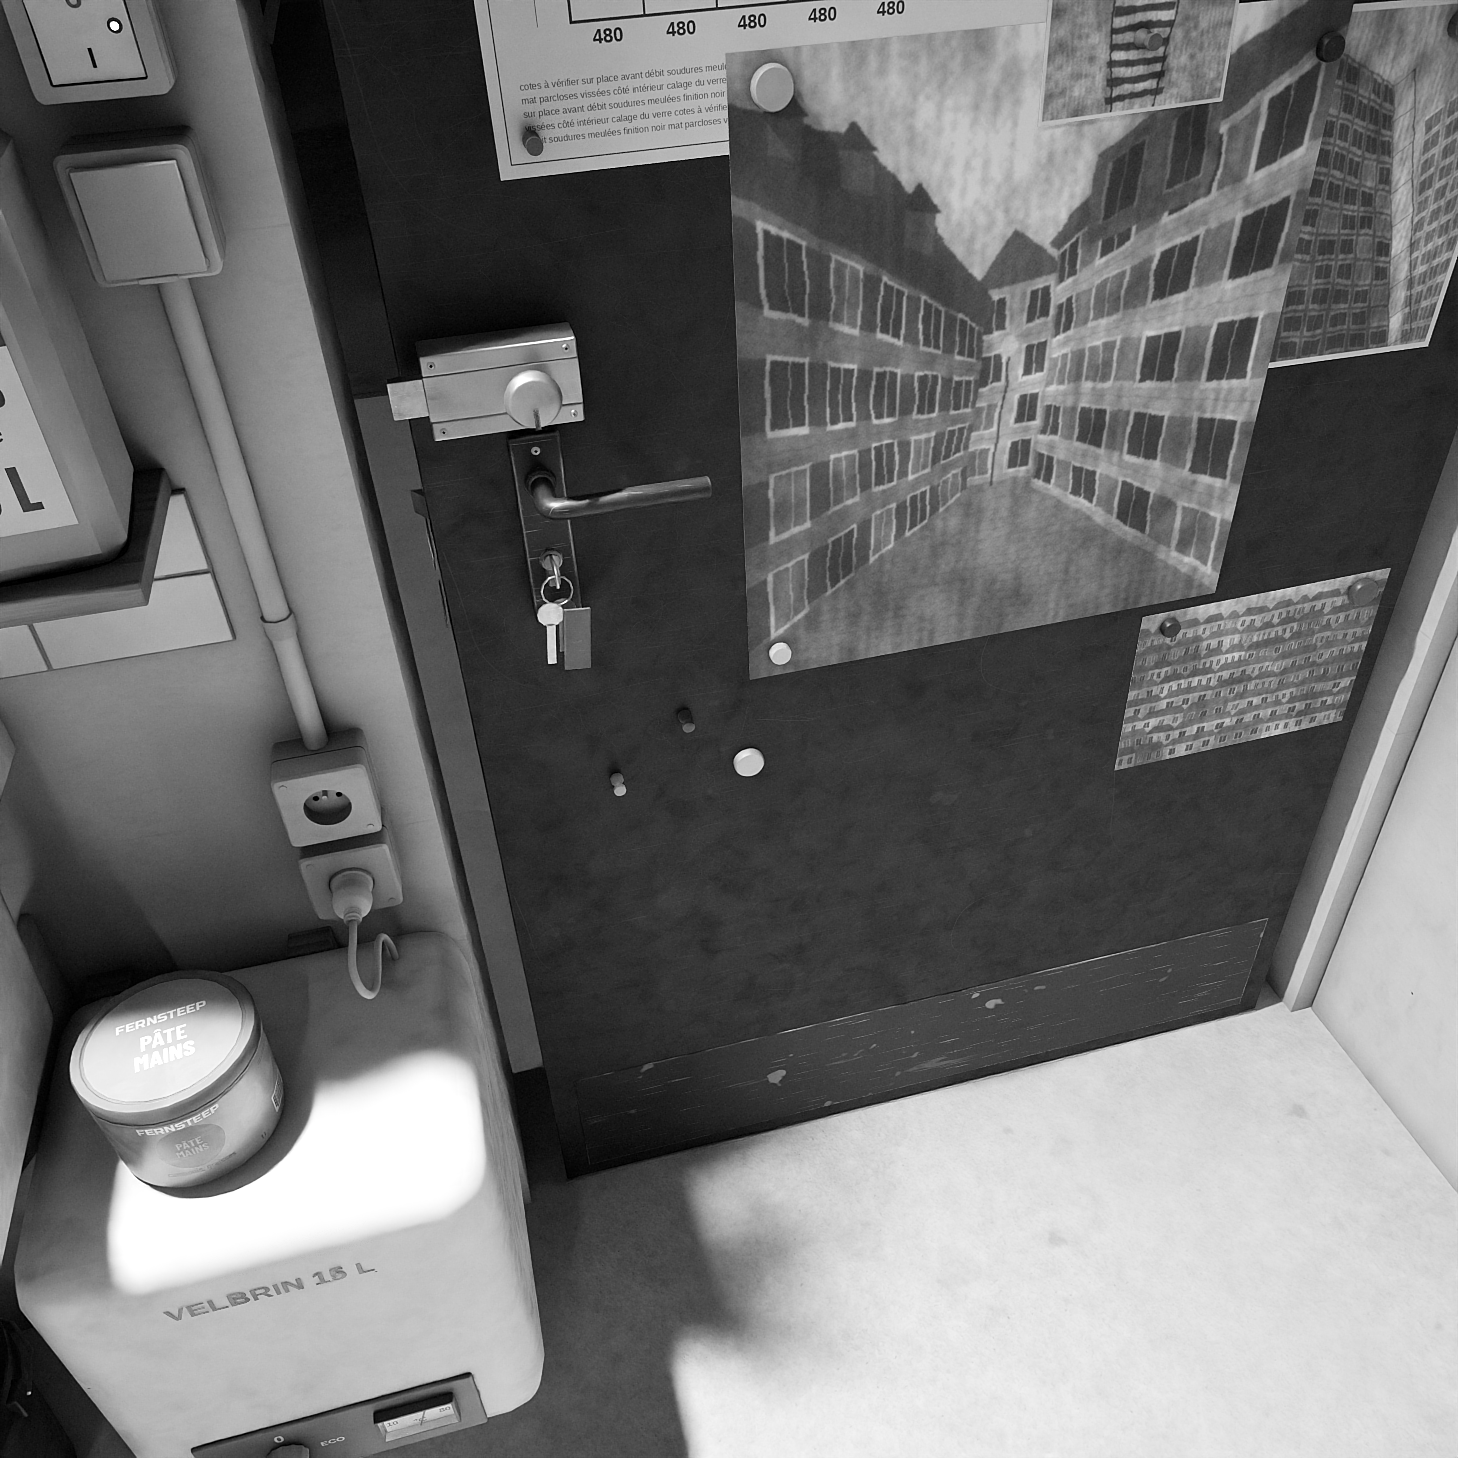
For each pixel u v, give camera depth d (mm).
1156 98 928
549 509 938
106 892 1103
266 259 828
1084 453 1102
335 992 1100
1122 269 1005
